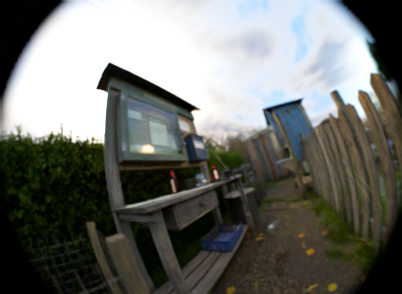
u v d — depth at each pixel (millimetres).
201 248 1349
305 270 494
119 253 201
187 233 1503
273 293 441
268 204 2264
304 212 1308
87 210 719
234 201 1567
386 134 178
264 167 4804
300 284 408
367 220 312
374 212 260
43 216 423
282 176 4391
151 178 1335
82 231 647
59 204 555
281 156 4444
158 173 1362
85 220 692
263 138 4858
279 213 1656
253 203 1543
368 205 322
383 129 186
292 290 396
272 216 1660
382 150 208
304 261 576
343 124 468
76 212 611
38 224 364
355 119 348
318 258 523
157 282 785
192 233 1517
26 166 377
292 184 3011
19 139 338
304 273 474
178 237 1316
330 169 821
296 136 1804
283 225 1262
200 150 1405
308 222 1046
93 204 770
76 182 704
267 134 4770
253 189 1615
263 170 4824
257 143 4992
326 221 867
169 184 1548
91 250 586
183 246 1297
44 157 530
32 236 293
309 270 474
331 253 475
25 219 282
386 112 148
